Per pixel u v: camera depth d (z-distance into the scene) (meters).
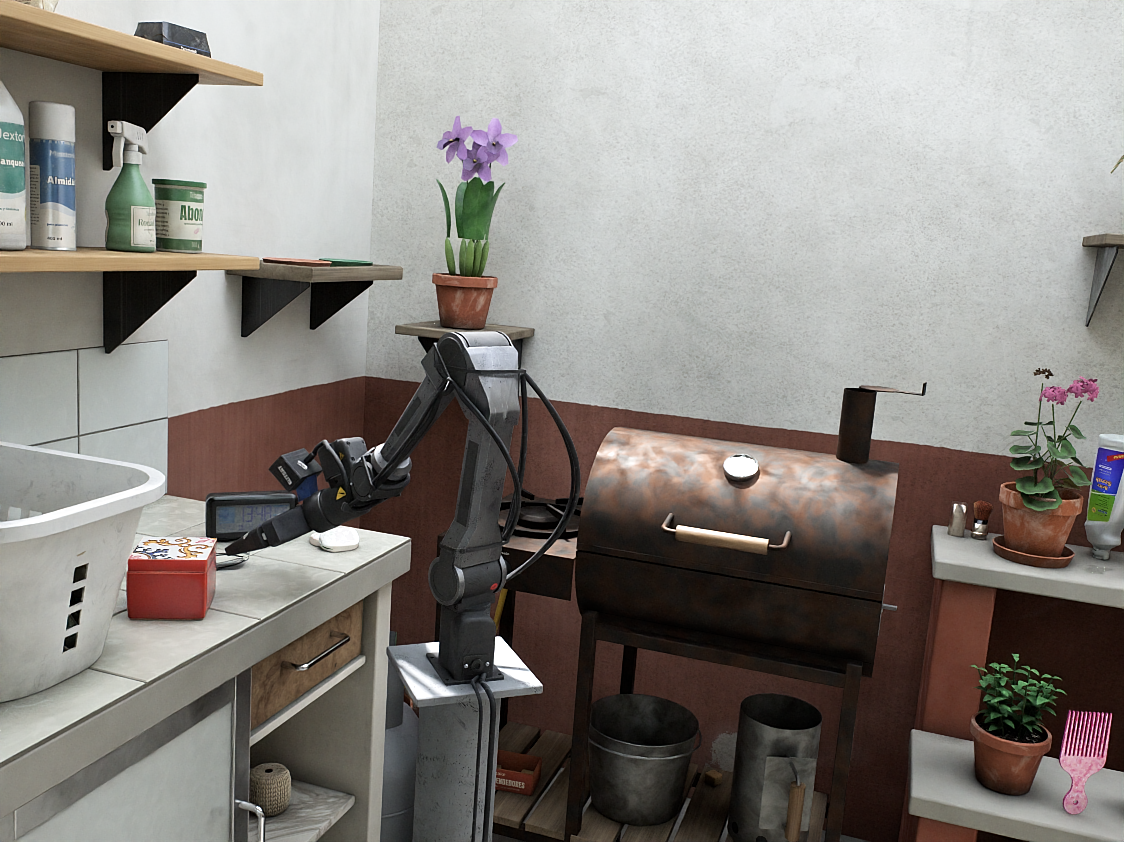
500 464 1.278
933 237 2.189
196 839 1.356
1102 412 2.132
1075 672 2.219
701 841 1.916
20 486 1.344
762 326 2.330
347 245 2.513
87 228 1.720
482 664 1.295
